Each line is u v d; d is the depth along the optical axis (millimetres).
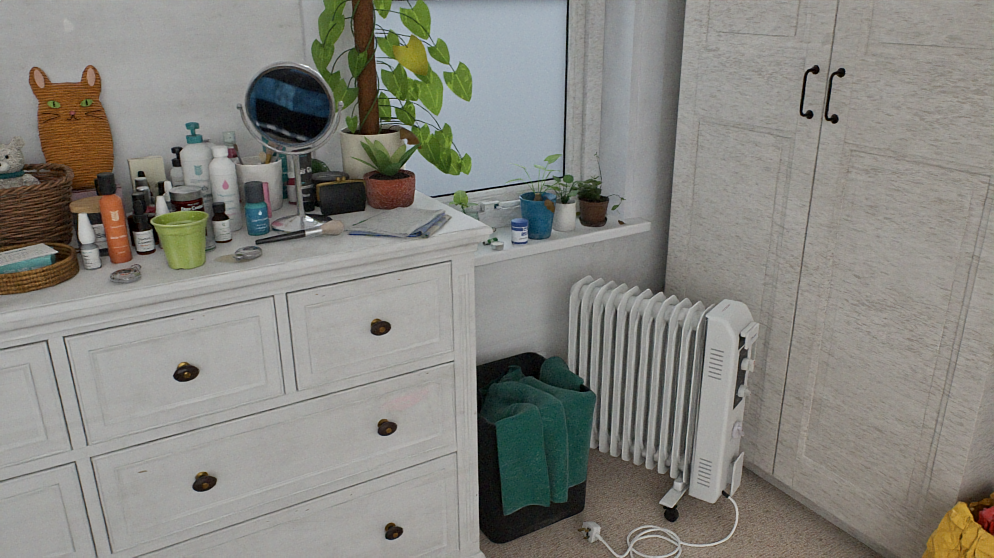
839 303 1977
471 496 1826
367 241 1500
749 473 2418
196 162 1599
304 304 1464
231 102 1824
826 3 1844
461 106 2326
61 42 1617
